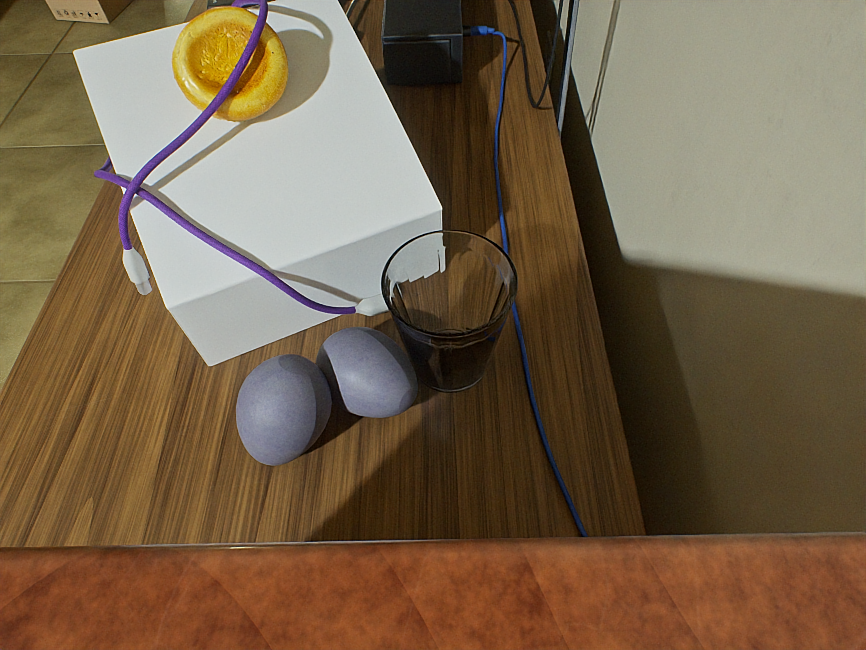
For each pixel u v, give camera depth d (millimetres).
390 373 358
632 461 553
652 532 503
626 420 569
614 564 57
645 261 504
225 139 398
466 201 521
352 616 55
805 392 283
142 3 1859
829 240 263
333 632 54
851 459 252
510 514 355
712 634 53
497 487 365
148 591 57
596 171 658
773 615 54
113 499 367
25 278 1172
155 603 56
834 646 52
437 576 57
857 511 249
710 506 390
